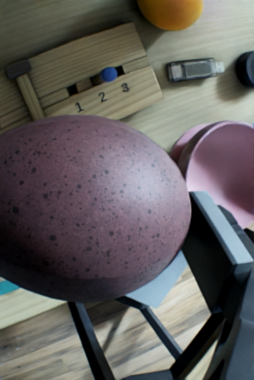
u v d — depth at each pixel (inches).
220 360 2.43
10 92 11.00
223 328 3.31
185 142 14.66
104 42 11.78
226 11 14.10
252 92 15.50
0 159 3.16
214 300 3.56
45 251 2.98
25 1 11.05
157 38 13.28
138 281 3.46
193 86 14.33
